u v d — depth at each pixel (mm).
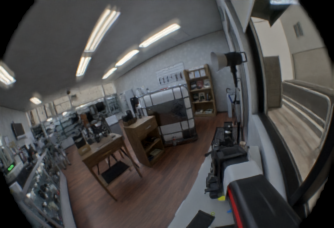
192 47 2816
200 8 1187
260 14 883
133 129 1466
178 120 1941
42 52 698
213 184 303
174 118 1936
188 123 1959
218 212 277
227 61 643
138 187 1267
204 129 2447
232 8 548
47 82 1594
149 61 3923
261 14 865
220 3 762
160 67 3761
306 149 559
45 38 537
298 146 717
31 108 2051
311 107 1163
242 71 1559
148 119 1659
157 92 1826
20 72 523
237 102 760
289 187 151
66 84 2598
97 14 792
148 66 4049
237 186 88
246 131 1747
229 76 2565
